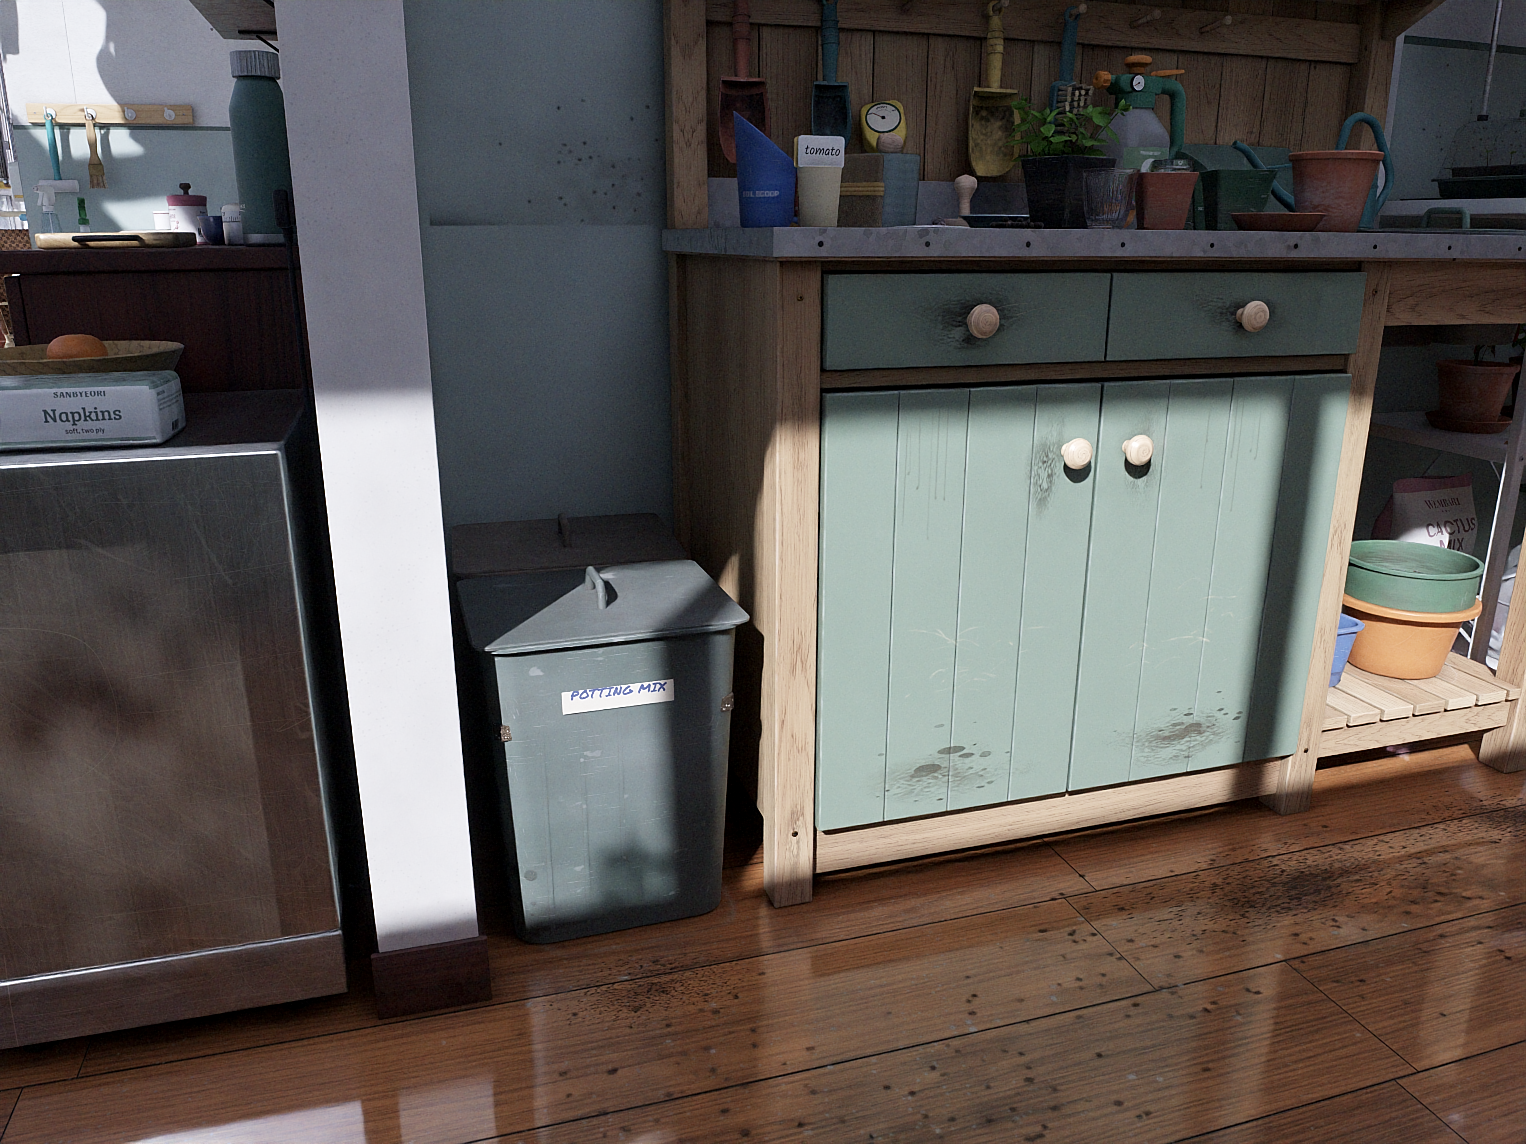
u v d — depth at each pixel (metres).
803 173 1.333
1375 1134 1.073
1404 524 2.092
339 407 1.057
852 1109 1.112
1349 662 1.869
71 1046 1.188
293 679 1.121
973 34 1.738
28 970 1.122
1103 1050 1.192
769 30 1.661
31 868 1.095
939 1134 1.080
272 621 1.100
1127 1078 1.151
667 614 1.322
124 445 1.064
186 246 1.579
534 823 1.312
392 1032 1.218
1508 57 2.100
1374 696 1.730
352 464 1.074
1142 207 1.387
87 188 3.686
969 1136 1.077
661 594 1.396
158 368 1.248
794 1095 1.130
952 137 1.789
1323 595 1.577
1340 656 1.739
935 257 1.243
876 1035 1.216
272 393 1.425
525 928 1.365
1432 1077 1.145
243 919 1.175
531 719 1.268
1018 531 1.384
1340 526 1.551
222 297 1.438
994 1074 1.158
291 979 1.209
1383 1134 1.072
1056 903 1.458
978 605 1.397
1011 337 1.309
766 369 1.286
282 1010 1.250
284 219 1.108
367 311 1.041
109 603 1.050
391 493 1.093
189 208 1.802
